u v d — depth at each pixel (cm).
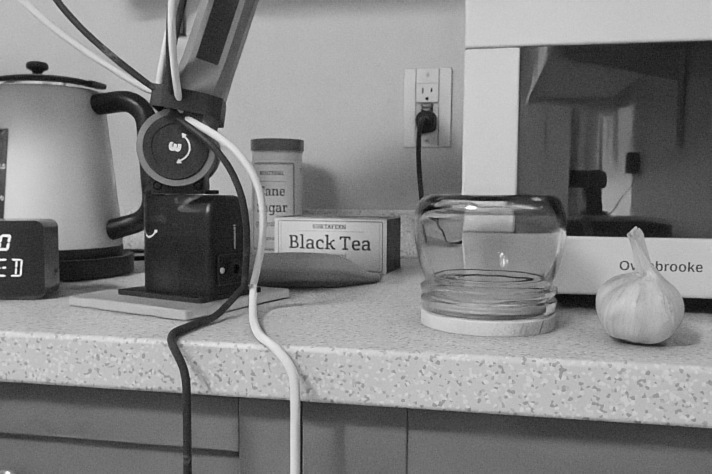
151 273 56.5
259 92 104.1
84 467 49.1
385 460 44.0
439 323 47.4
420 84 98.7
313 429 44.8
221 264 54.9
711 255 53.2
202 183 55.6
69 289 66.0
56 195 71.8
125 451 48.4
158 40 106.6
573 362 39.4
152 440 47.0
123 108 74.9
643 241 43.7
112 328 47.5
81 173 73.5
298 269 66.2
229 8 55.5
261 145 92.7
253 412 45.5
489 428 42.6
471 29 55.5
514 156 55.5
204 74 55.0
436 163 99.8
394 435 43.8
